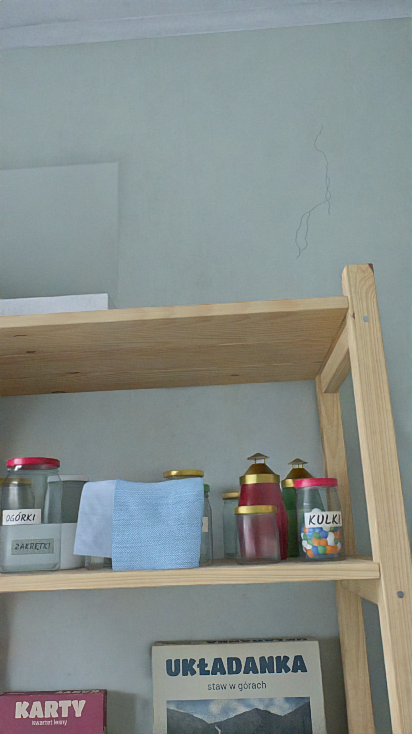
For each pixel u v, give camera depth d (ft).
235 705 3.482
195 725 3.466
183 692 3.518
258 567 2.548
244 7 5.062
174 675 3.547
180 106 4.964
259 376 4.006
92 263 4.602
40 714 3.576
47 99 5.066
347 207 4.606
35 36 5.235
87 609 3.894
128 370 3.745
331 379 3.643
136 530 2.673
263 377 4.035
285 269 4.490
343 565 2.527
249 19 5.148
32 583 2.583
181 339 3.208
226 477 4.080
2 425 4.280
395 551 2.524
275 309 2.872
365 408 2.704
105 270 4.579
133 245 4.625
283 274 4.480
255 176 4.732
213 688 3.515
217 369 3.802
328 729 3.617
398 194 4.611
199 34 5.163
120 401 4.278
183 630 3.823
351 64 4.979
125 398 4.282
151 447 4.170
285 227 4.589
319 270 4.471
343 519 3.762
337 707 3.648
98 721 3.546
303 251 4.523
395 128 4.779
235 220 4.632
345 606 3.618
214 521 4.003
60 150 4.913
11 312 3.412
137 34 5.192
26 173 4.869
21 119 5.024
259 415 4.188
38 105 5.054
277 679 3.508
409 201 4.588
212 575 2.548
